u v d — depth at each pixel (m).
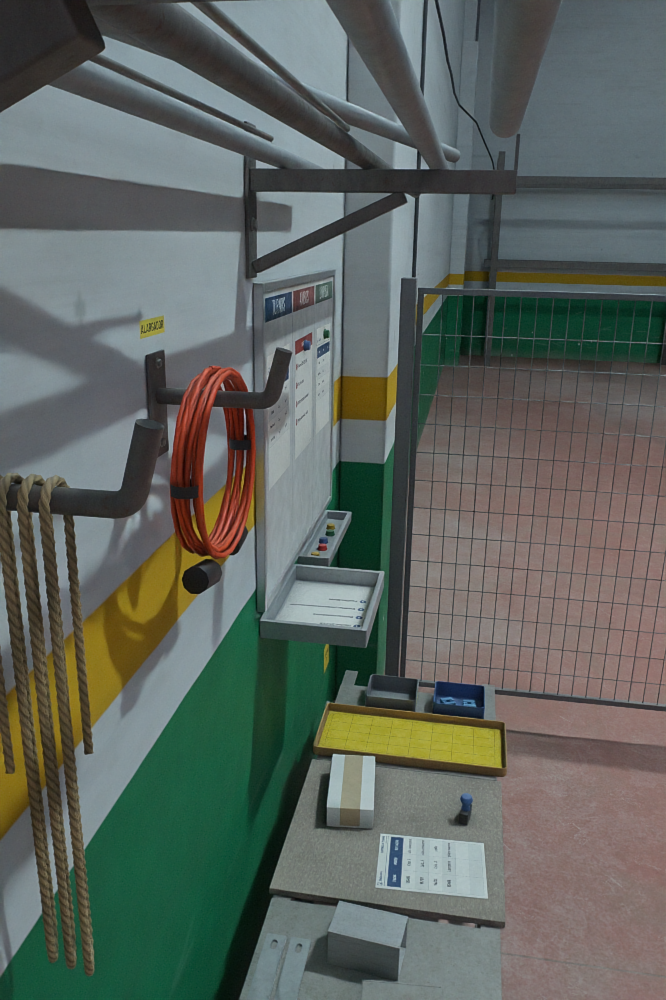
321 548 2.367
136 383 1.103
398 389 2.736
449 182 1.474
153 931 1.316
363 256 2.661
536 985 2.009
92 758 1.046
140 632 1.178
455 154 1.651
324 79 2.183
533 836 2.519
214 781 1.607
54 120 0.847
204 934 1.609
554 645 3.720
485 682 3.398
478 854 1.858
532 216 12.332
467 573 4.508
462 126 10.958
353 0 0.439
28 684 0.790
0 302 0.775
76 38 0.284
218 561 1.533
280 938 1.631
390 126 1.275
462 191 1.475
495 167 12.218
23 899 0.894
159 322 1.165
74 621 0.757
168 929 1.389
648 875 2.368
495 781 2.114
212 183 1.351
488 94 11.942
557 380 10.864
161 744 1.295
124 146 1.015
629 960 2.083
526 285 12.640
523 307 12.744
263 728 1.999
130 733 1.166
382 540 2.980
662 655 3.645
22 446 0.832
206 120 1.044
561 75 11.707
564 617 4.000
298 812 1.986
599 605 4.139
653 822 2.587
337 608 2.033
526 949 2.112
